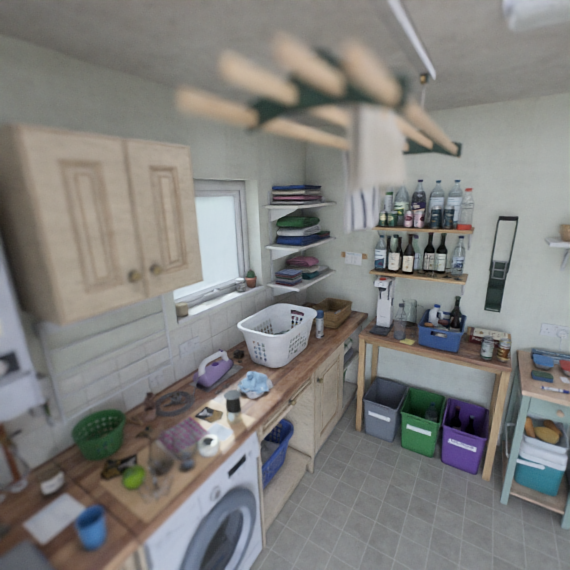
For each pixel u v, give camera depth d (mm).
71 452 1343
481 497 2065
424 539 1825
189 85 1552
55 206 948
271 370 1928
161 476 1217
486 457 2142
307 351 2147
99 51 1166
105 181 1059
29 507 1109
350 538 1839
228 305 2140
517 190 2030
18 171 899
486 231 2174
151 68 1333
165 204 1265
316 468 2308
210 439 1350
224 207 2182
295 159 2608
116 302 1145
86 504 1115
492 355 2065
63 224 972
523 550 1759
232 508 1382
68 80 1205
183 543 1225
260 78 534
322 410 2261
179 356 1838
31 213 922
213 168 1871
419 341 2212
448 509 1993
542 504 1895
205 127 1783
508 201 2068
